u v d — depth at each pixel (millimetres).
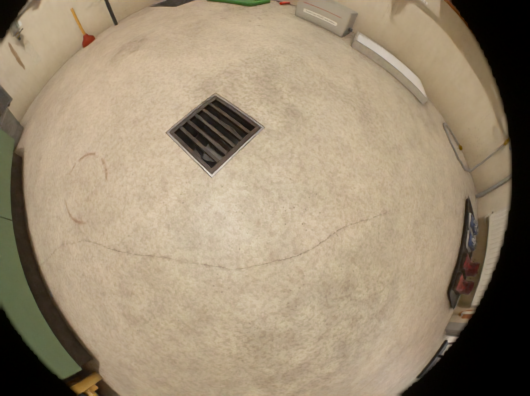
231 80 411
